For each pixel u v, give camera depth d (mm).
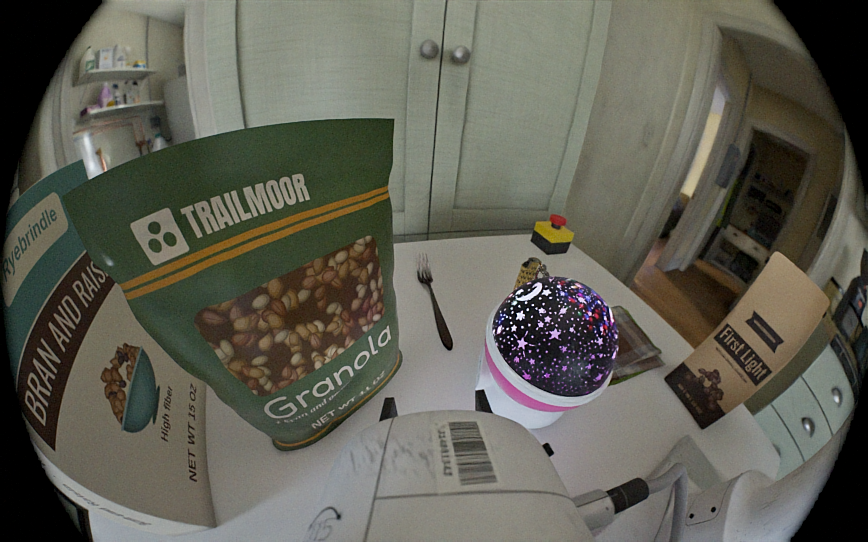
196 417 147
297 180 102
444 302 344
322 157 106
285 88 292
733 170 1328
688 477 124
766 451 111
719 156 1273
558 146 518
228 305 84
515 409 201
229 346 89
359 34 275
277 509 121
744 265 2157
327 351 133
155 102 973
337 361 142
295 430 141
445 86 368
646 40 582
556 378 145
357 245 134
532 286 184
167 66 1053
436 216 543
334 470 53
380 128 123
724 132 1140
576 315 148
